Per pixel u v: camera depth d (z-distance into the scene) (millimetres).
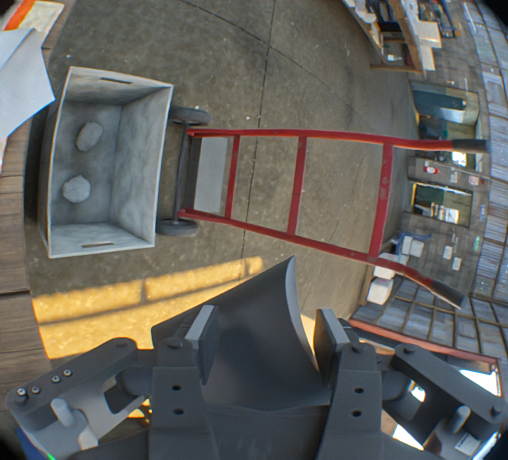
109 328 1052
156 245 1191
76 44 645
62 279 853
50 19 118
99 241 706
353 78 2513
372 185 3543
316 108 1997
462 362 2796
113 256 1029
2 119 123
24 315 173
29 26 103
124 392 76
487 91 4078
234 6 1140
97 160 887
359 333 4044
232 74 1288
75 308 910
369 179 3380
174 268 1295
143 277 1165
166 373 60
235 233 1581
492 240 4632
